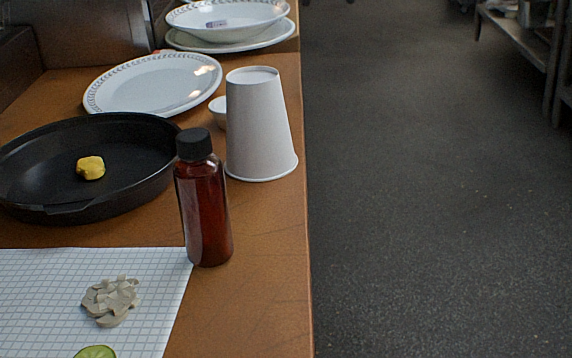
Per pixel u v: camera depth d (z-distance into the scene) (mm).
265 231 603
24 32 1030
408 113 2967
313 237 2107
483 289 1812
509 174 2390
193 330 487
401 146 2664
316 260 1992
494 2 3570
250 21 1209
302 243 581
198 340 477
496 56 3598
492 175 2392
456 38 3953
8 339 490
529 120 2805
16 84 991
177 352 467
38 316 513
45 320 509
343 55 3809
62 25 1067
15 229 638
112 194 616
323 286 1875
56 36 1077
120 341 481
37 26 1068
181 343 475
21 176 736
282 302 509
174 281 543
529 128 2732
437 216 2167
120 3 1048
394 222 2153
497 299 1770
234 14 1242
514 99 3027
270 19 1084
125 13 1057
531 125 2757
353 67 3602
